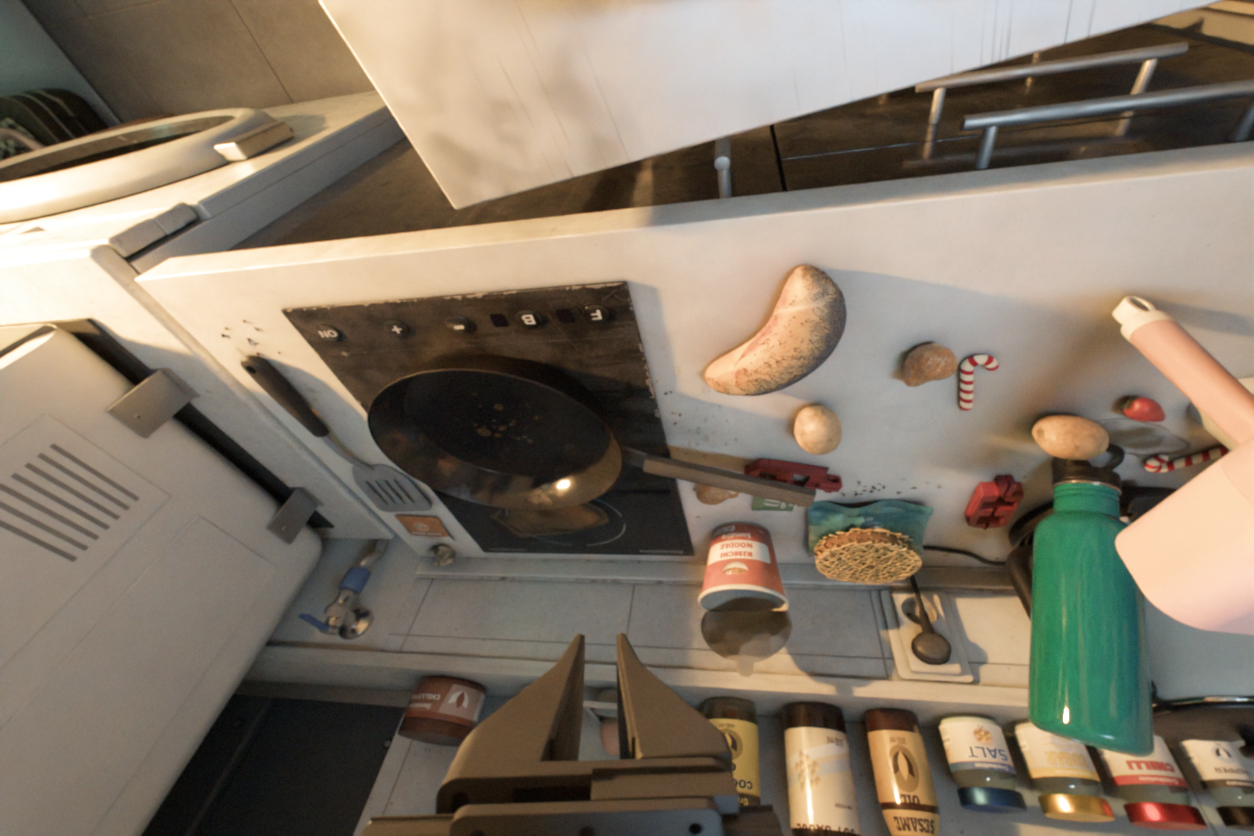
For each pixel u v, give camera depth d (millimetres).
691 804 109
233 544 674
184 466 622
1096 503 484
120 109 1206
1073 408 484
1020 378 464
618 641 194
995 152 449
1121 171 345
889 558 623
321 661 758
